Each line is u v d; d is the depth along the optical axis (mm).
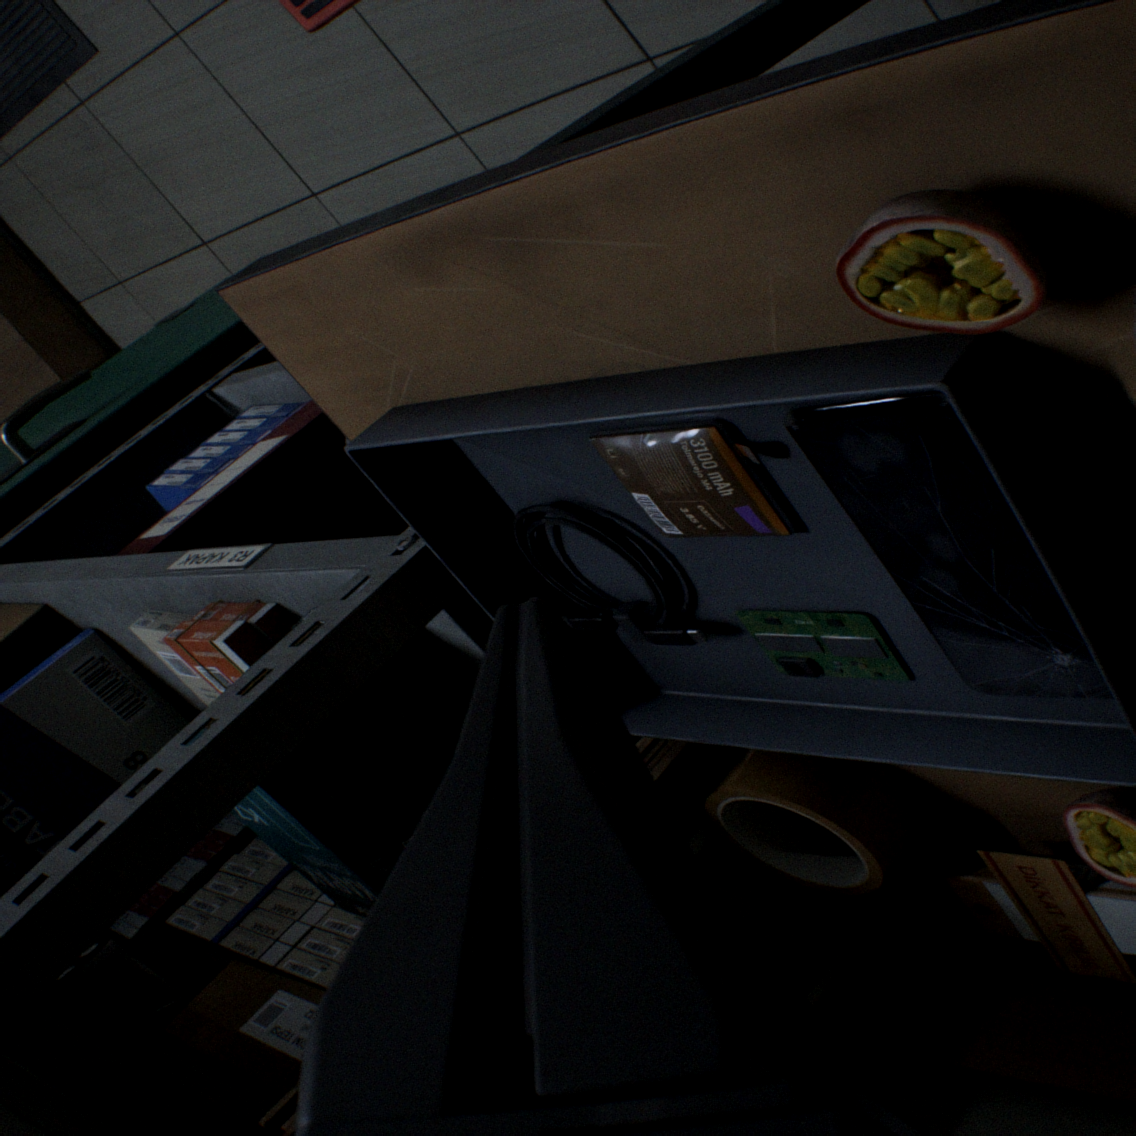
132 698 1166
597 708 187
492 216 497
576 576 662
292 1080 813
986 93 349
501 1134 134
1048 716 548
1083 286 383
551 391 549
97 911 619
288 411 1400
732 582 596
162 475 1400
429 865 163
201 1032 926
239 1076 894
